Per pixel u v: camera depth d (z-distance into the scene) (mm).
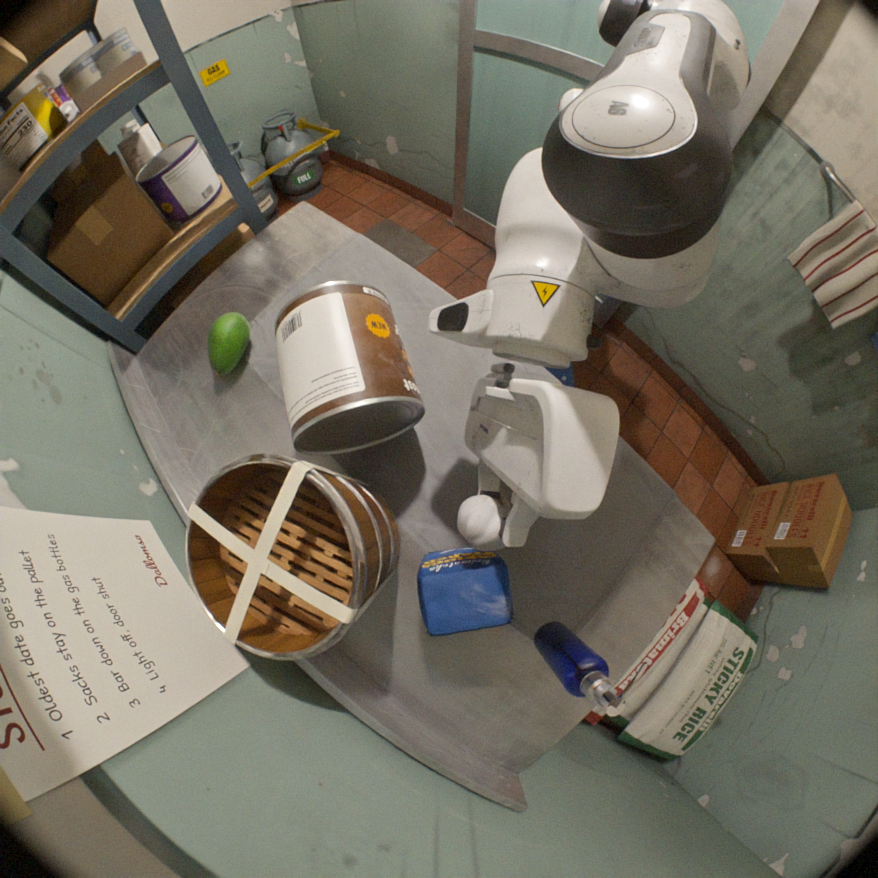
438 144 1232
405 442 439
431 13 585
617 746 761
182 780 87
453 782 271
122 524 242
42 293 263
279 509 220
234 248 664
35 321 228
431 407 451
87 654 105
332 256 521
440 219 1656
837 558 663
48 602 100
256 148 1369
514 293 215
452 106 987
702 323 1021
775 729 447
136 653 149
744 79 94
